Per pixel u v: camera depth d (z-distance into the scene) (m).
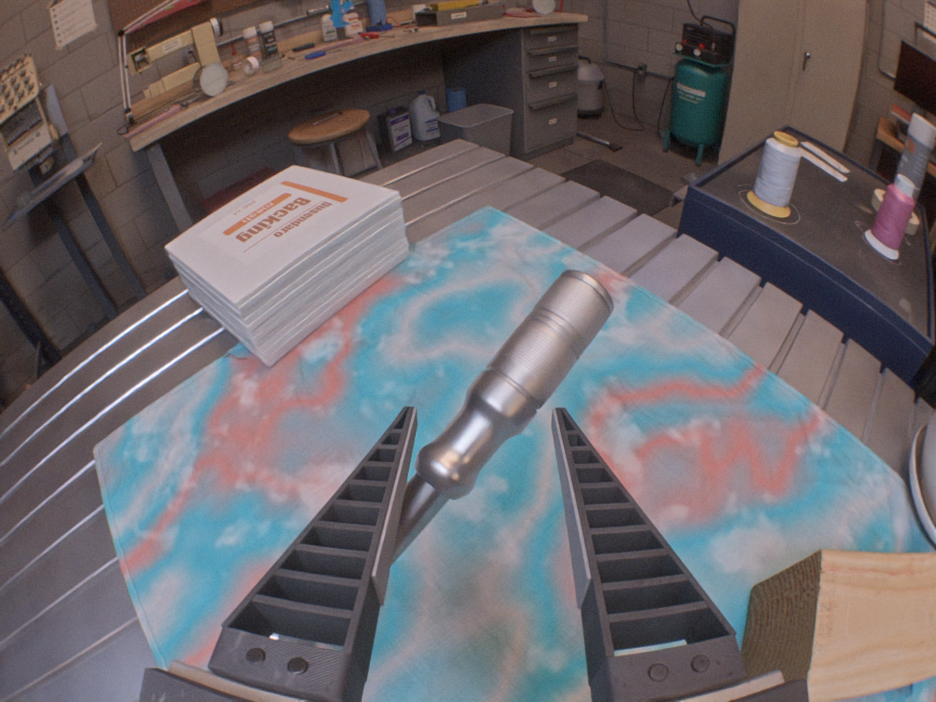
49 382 0.427
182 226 1.478
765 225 0.449
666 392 0.348
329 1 1.821
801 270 0.434
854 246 0.434
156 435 0.360
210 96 1.277
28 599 0.230
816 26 1.241
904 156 0.471
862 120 1.582
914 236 0.457
